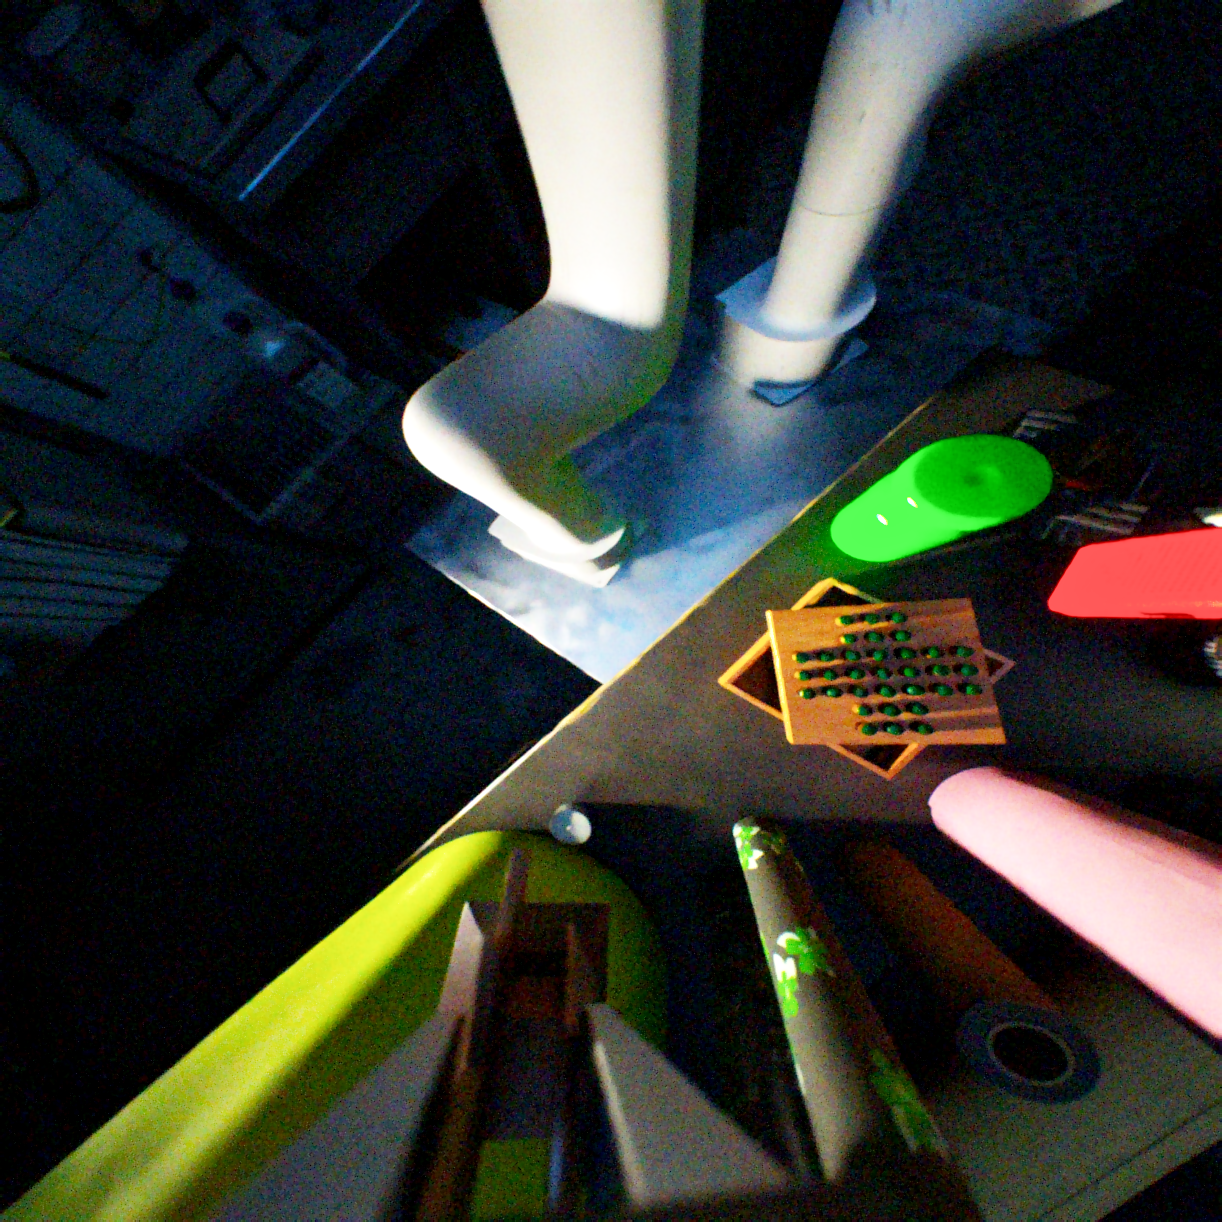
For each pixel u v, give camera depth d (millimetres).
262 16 602
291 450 1349
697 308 464
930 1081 234
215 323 877
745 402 437
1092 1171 187
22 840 1333
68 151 710
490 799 347
